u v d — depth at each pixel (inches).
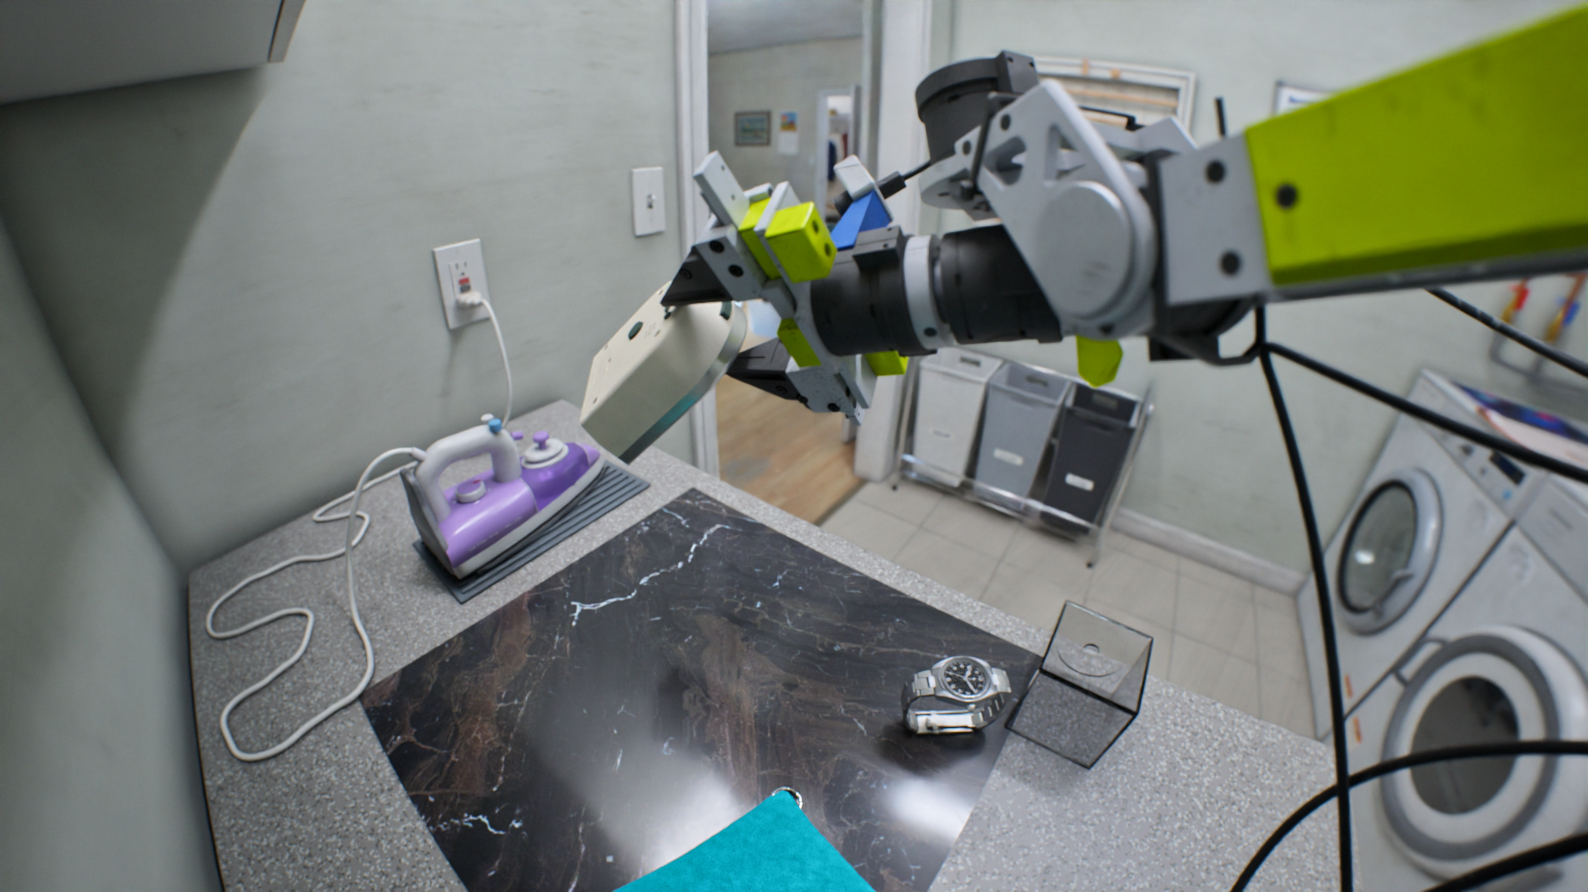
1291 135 2.93
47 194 9.60
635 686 15.13
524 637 16.52
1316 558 4.81
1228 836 9.08
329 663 14.37
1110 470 61.78
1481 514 24.09
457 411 28.07
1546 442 21.08
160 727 9.52
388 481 24.40
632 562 20.13
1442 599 26.09
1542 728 13.05
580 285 32.30
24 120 8.26
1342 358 44.54
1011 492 73.14
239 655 13.75
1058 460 66.31
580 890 9.54
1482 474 24.81
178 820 7.87
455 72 21.42
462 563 17.90
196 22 8.47
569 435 28.91
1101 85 52.80
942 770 12.48
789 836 10.81
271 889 7.69
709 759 13.04
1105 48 50.56
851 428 96.64
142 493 14.99
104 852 5.07
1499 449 2.81
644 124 31.70
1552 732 12.23
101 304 12.26
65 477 9.80
